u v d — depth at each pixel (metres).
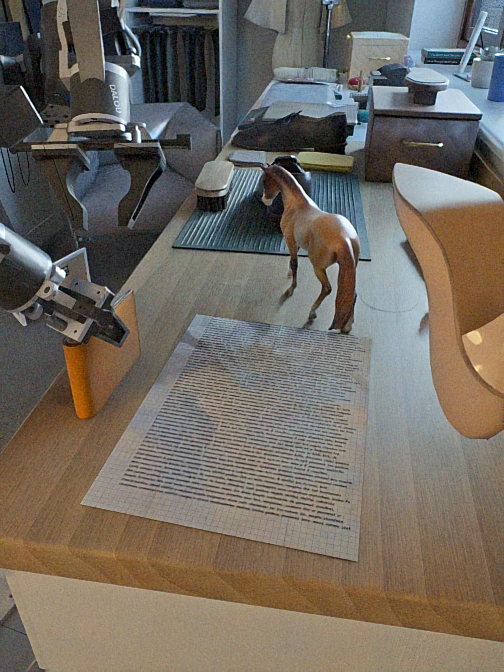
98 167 2.749
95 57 0.495
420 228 0.396
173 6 3.528
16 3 3.508
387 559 0.379
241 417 0.501
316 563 0.376
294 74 2.291
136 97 3.751
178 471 0.444
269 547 0.386
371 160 1.105
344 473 0.445
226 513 0.409
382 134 1.075
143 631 0.431
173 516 0.406
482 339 0.379
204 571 0.373
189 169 2.524
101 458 0.456
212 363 0.573
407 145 1.051
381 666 0.408
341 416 0.504
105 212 2.375
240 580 0.372
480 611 0.353
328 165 1.175
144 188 0.518
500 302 0.400
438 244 0.387
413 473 0.447
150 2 3.526
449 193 0.417
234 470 0.446
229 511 0.411
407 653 0.394
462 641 0.376
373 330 0.635
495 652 0.378
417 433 0.488
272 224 0.888
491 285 0.397
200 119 2.515
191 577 0.379
